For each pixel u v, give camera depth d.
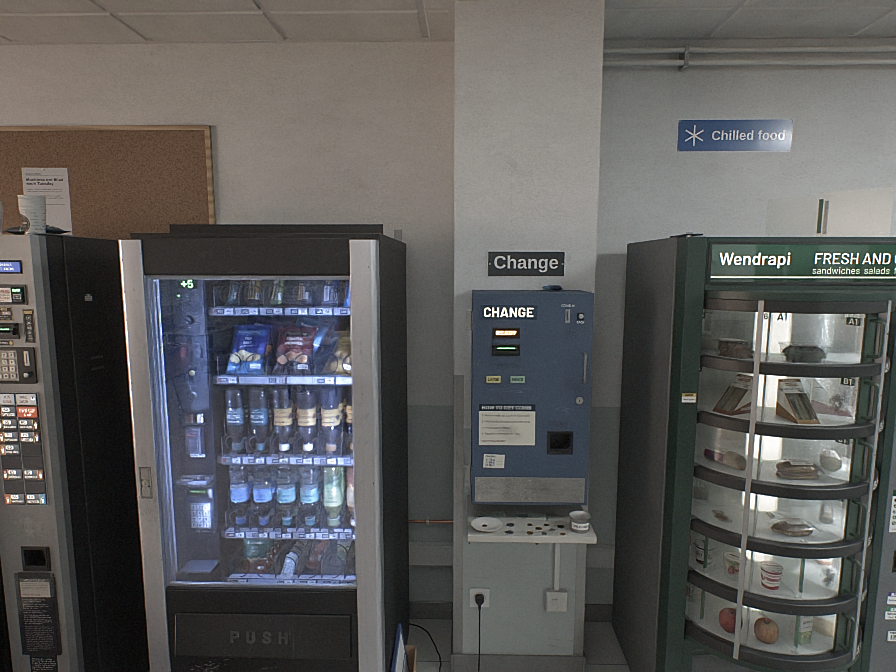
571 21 2.100
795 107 2.480
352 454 1.938
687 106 2.489
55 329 1.871
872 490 1.808
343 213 2.583
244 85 2.521
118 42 2.494
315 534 1.982
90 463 2.048
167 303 1.861
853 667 2.000
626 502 2.484
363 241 1.646
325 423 1.934
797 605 1.787
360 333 1.681
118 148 2.553
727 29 2.352
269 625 1.809
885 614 1.971
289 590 1.801
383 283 1.814
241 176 2.572
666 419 1.998
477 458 2.056
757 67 2.462
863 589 1.874
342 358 1.933
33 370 1.828
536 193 2.183
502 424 2.037
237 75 2.516
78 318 1.981
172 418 1.896
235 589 1.805
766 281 1.831
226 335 2.040
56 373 1.875
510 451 2.050
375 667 1.820
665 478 2.015
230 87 2.523
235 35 2.421
